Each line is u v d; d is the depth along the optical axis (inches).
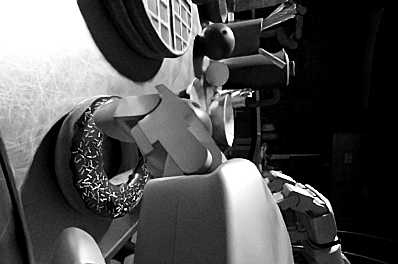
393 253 114.35
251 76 29.38
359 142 98.49
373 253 128.77
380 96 110.20
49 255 6.10
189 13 13.30
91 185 6.14
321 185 150.20
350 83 147.46
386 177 98.63
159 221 2.42
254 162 74.50
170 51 10.60
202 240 2.11
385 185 99.30
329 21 153.04
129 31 9.13
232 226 2.11
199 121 3.67
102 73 8.36
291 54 164.63
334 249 13.37
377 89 112.78
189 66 17.72
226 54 19.76
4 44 5.32
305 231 13.78
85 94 7.54
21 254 5.59
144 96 4.42
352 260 110.06
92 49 7.88
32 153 5.72
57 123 6.47
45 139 6.09
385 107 106.25
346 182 103.45
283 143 158.05
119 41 9.37
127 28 9.00
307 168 146.17
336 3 150.06
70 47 6.96
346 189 104.33
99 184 6.39
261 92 118.07
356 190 103.14
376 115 114.05
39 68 5.97
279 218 3.23
